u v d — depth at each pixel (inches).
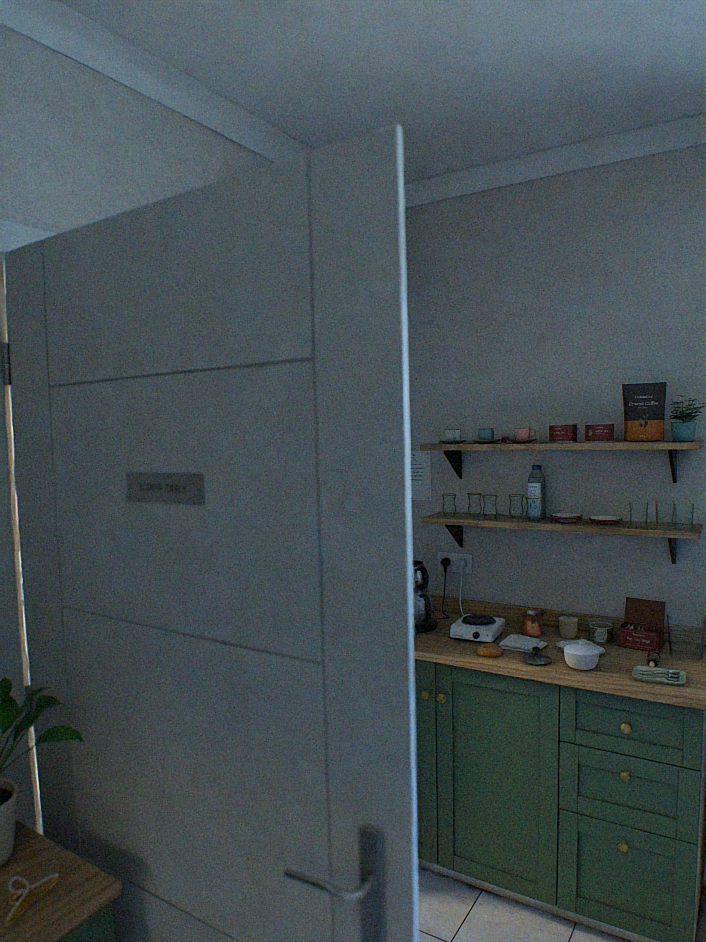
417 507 107.57
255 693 41.30
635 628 87.26
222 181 39.83
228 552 41.69
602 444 83.85
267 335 38.71
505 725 82.10
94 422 48.29
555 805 78.89
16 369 53.58
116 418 46.86
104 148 62.71
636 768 73.38
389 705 35.86
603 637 87.87
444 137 85.37
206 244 40.90
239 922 43.78
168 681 45.81
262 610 40.46
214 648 43.02
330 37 62.24
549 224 92.69
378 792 36.67
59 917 40.73
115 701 49.38
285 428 38.46
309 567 38.21
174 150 70.39
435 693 87.06
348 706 37.39
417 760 89.52
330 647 37.79
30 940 38.71
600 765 75.60
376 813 36.85
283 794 40.64
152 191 67.94
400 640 35.19
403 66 67.82
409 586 34.86
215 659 43.05
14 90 54.65
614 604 91.51
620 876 75.32
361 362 35.30
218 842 44.27
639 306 87.00
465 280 100.24
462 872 86.56
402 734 35.53
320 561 37.89
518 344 96.46
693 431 80.44
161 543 45.13
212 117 74.33
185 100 70.59
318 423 37.14
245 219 39.03
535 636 90.99
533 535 97.26
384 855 36.76
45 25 56.04
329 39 62.57
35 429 52.62
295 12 58.14
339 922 38.94
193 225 41.41
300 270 37.08
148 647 46.73
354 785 37.56
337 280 35.77
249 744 41.93
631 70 68.96
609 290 88.94
